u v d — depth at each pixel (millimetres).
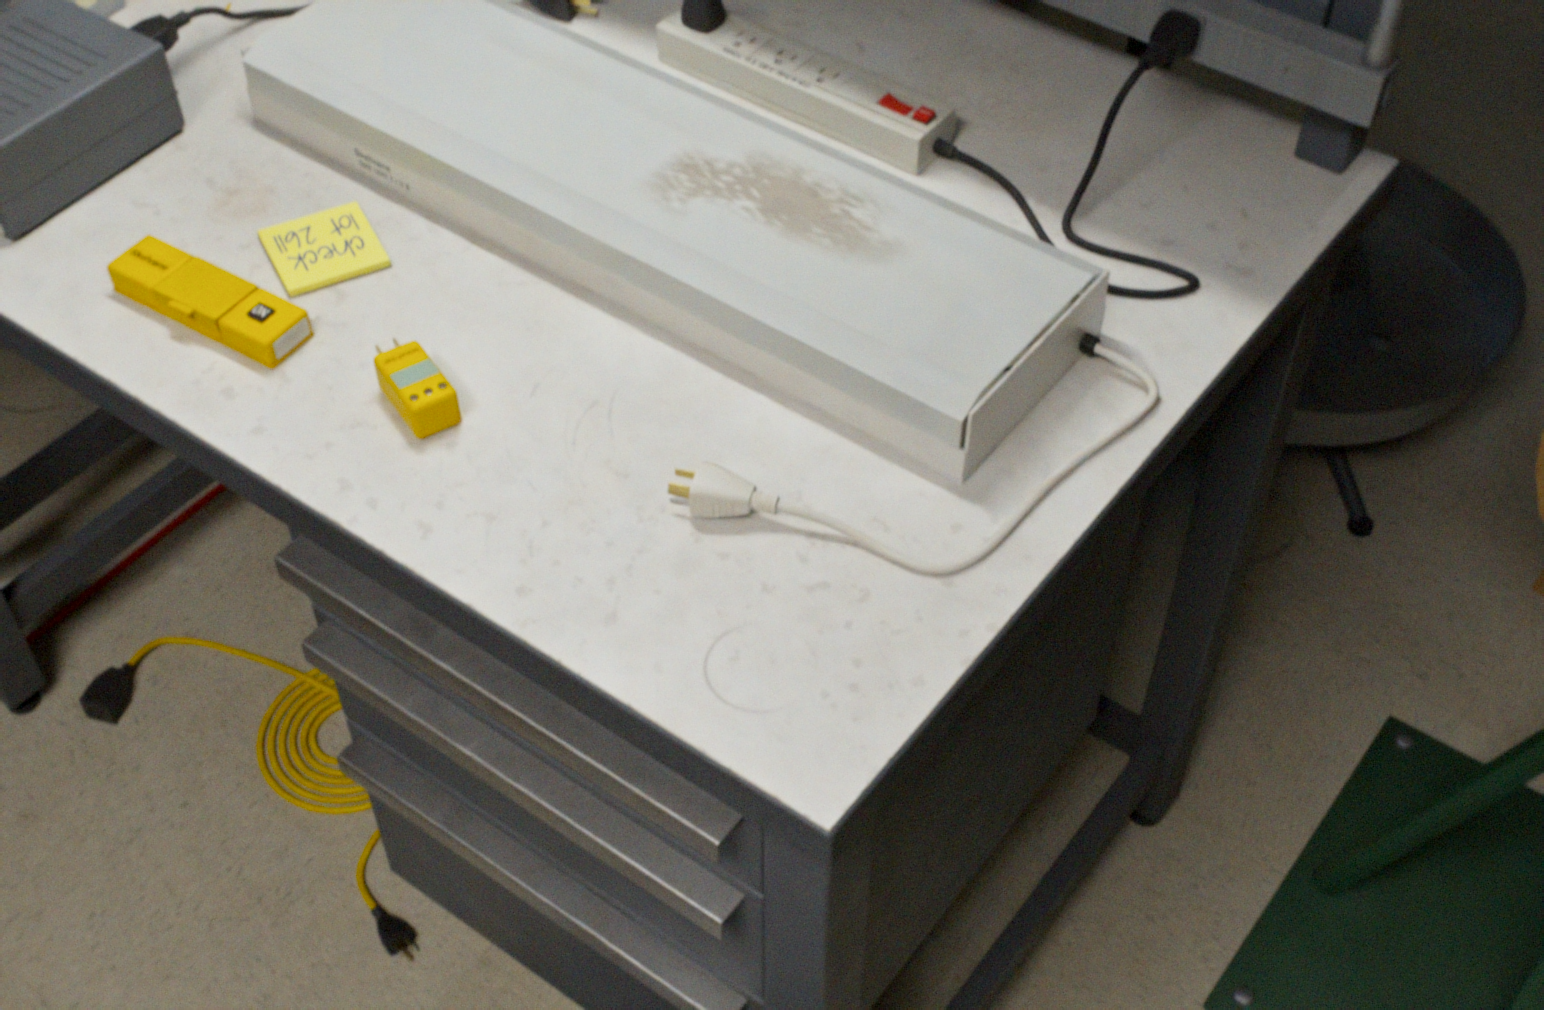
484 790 1367
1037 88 1455
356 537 1141
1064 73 1469
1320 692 2179
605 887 1340
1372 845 1876
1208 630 1766
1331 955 1939
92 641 2220
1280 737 2136
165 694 2168
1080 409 1217
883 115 1375
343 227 1326
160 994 1913
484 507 1156
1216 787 2090
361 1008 1904
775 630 1092
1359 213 1359
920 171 1384
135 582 2282
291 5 1528
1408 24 3110
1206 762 2112
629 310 1275
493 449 1189
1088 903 1990
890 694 1061
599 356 1248
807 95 1397
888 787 1044
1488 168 2849
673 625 1094
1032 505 1153
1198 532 1689
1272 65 1308
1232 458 1605
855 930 1203
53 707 2155
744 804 1037
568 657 1078
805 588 1114
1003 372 1236
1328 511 2371
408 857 1576
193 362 1242
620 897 1334
